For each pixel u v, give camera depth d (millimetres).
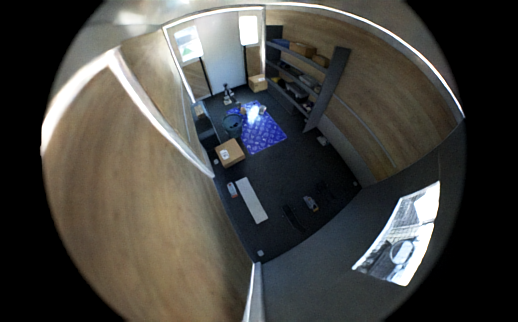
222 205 1472
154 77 606
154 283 130
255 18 1528
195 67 1915
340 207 1389
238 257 869
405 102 525
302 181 1613
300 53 1219
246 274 739
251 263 1066
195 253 418
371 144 1129
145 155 432
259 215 1426
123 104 326
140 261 149
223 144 1790
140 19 252
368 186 1316
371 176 1259
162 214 379
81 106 93
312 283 432
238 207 1482
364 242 481
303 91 1730
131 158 328
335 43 908
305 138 1947
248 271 825
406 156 671
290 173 1677
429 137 343
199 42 1497
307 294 351
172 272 223
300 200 1491
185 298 167
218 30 1465
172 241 338
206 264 427
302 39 1270
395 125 731
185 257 340
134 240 179
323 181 1547
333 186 1544
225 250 741
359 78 920
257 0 832
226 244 834
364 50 662
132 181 293
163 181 506
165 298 113
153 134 567
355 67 887
